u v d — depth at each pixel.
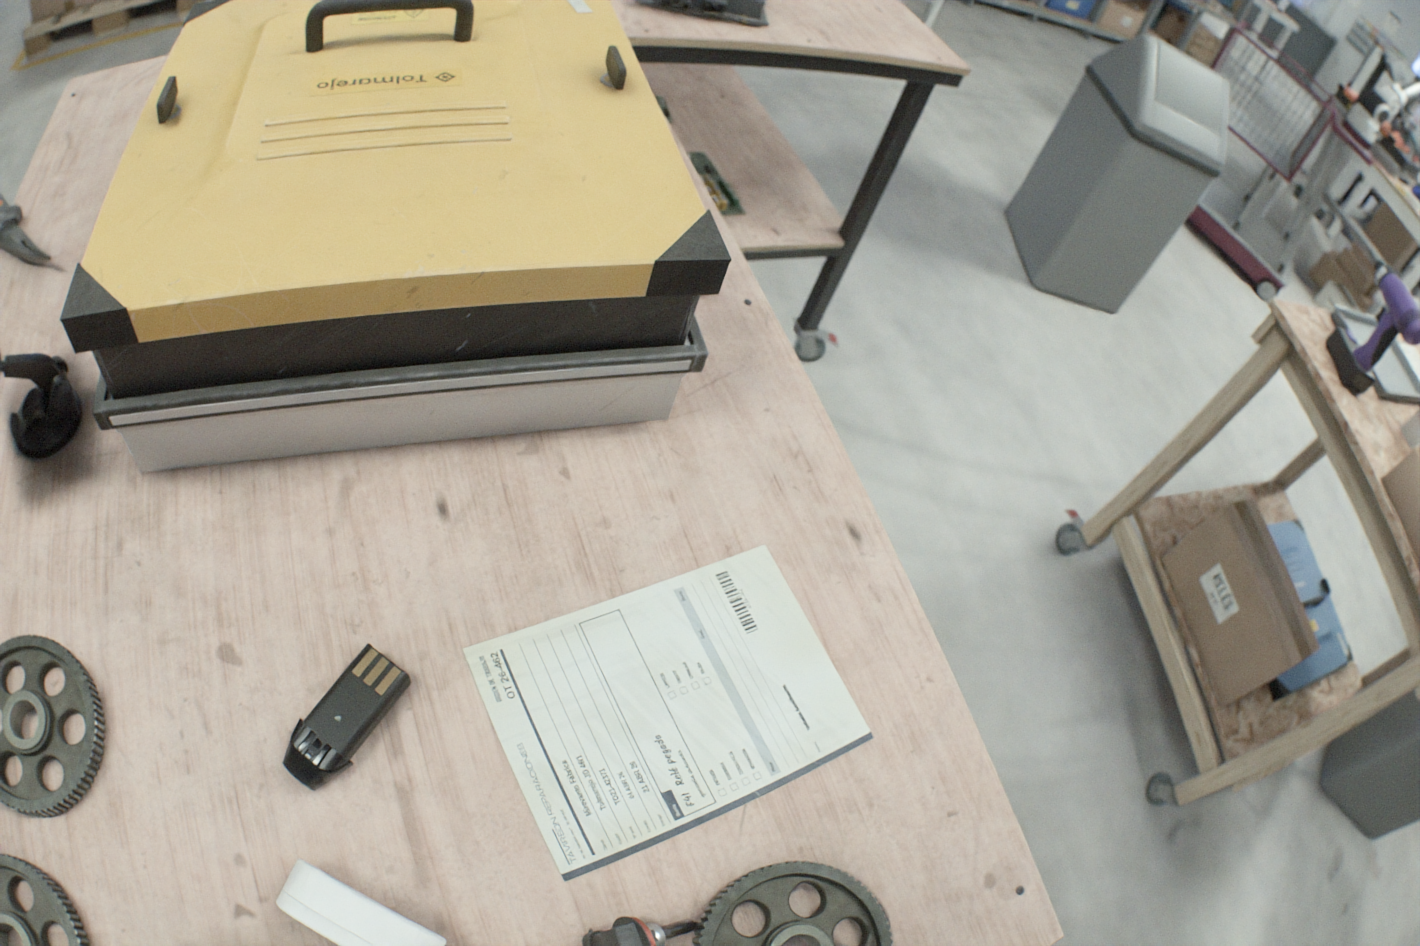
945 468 1.739
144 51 2.038
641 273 0.448
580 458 0.550
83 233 0.554
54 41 2.009
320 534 0.471
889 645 0.522
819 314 1.686
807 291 1.961
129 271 0.354
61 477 0.433
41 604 0.382
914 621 0.537
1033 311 2.169
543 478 0.534
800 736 0.471
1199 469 1.986
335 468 0.499
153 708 0.376
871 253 2.119
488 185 0.446
